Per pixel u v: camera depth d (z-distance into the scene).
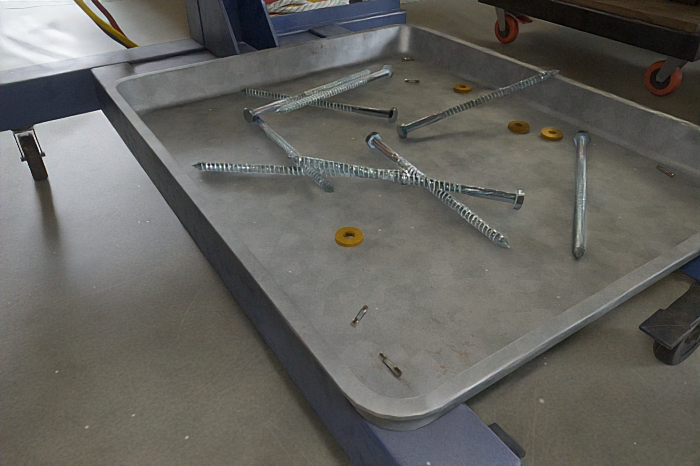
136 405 0.552
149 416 0.541
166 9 1.842
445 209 0.518
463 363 0.366
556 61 1.393
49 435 0.525
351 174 0.555
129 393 0.564
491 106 0.716
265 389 0.567
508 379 0.576
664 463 0.498
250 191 0.547
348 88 0.733
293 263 0.454
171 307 0.668
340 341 0.383
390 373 0.360
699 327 0.565
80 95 0.865
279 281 0.435
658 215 0.508
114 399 0.558
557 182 0.558
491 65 0.763
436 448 0.319
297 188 0.551
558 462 0.499
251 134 0.652
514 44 1.510
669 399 0.555
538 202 0.527
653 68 1.189
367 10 1.080
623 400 0.554
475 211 0.515
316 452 0.509
